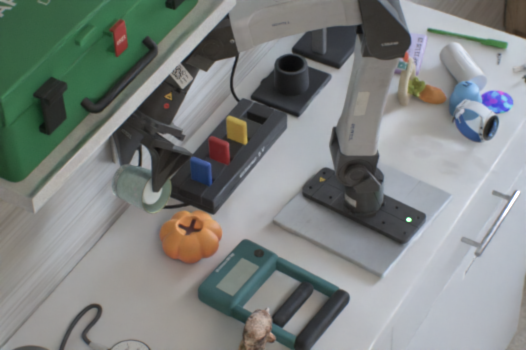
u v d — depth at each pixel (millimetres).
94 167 2229
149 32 1657
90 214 2270
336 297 2183
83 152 1548
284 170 2419
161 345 2160
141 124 2043
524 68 2576
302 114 2517
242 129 2402
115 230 2331
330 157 2438
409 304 2326
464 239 2467
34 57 1482
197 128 2500
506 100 2516
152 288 2240
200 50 2015
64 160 1555
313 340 2134
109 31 1562
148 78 1621
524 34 3972
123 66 1631
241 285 2194
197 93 2453
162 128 2062
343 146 2201
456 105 2481
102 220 2311
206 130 2494
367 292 2223
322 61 2605
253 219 2340
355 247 2276
